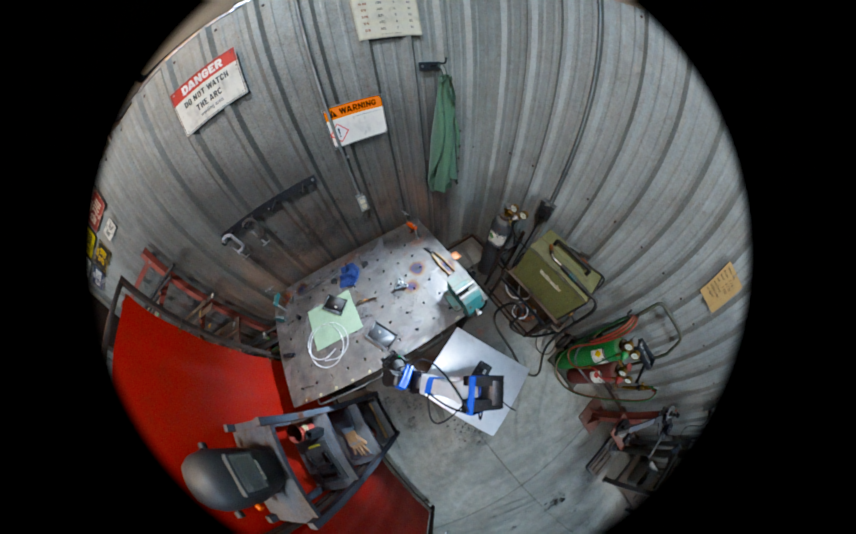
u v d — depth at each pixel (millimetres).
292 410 690
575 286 790
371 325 862
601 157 607
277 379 753
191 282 640
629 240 634
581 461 570
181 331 300
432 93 824
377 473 672
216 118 337
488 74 817
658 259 466
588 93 456
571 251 861
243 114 420
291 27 250
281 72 395
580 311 1181
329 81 532
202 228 569
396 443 1055
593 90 408
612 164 558
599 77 333
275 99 457
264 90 409
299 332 857
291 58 372
